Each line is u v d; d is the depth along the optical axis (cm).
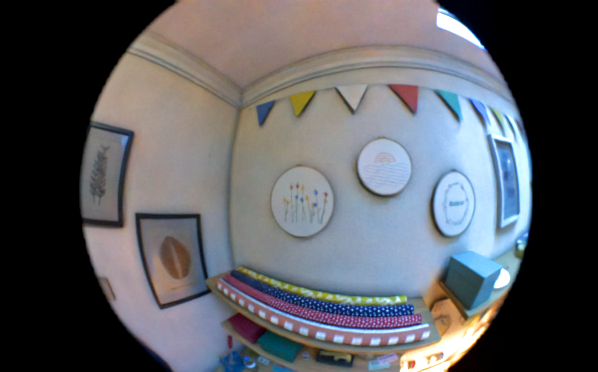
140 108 15.3
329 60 41.3
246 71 46.3
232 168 64.2
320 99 46.5
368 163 36.4
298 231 43.8
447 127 25.6
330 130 43.9
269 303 30.3
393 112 34.8
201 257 42.0
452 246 22.9
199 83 38.0
